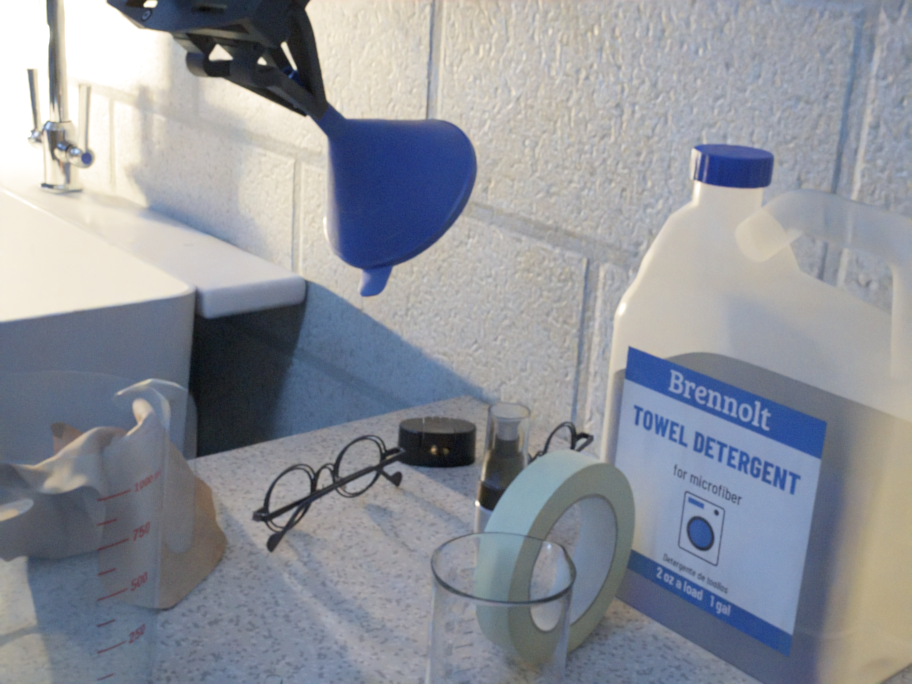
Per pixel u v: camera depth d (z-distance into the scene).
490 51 1.038
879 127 0.783
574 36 0.965
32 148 1.779
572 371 1.024
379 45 1.147
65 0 1.624
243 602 0.770
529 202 1.031
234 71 0.722
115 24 1.530
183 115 1.439
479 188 1.075
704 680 0.720
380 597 0.785
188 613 0.754
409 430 0.964
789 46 0.823
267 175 1.325
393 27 1.128
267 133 1.312
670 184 0.916
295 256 1.309
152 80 1.482
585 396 1.017
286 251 1.320
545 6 0.983
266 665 0.708
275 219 1.327
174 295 1.203
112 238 1.382
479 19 1.042
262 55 0.717
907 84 0.765
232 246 1.381
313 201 1.268
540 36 0.992
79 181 1.590
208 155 1.411
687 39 0.884
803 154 0.828
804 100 0.821
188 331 1.231
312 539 0.850
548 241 1.021
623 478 0.733
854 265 0.812
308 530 0.862
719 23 0.862
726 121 0.870
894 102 0.773
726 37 0.859
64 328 1.141
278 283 1.273
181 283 1.248
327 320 1.282
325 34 1.208
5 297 1.592
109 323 1.167
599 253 0.981
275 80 0.726
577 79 0.969
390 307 1.198
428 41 1.095
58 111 1.548
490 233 1.073
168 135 1.473
